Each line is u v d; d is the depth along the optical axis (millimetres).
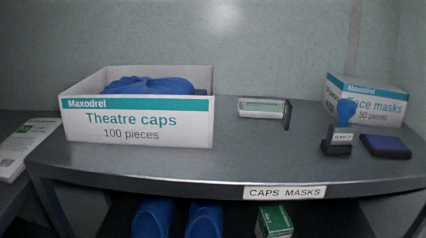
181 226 606
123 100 324
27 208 875
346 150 338
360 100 428
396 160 320
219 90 593
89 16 521
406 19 434
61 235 377
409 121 465
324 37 516
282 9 498
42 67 582
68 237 379
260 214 524
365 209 636
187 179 290
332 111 475
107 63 574
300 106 528
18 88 614
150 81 415
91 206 805
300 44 530
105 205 794
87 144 352
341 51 526
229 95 576
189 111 330
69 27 532
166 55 561
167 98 322
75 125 343
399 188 285
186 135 346
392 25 475
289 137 393
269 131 411
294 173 302
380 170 298
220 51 551
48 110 642
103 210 808
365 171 299
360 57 527
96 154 328
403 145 338
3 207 268
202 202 588
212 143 353
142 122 338
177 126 340
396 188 285
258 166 317
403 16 444
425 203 333
